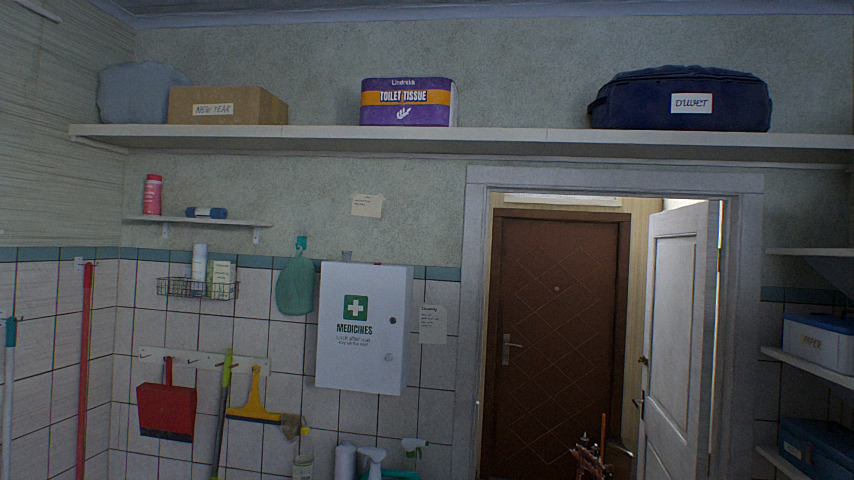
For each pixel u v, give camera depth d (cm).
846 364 118.2
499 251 359.9
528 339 358.4
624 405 343.4
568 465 351.1
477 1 170.2
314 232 183.3
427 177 176.7
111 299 193.9
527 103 171.6
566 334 353.9
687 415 186.0
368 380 164.3
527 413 356.6
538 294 358.2
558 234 357.1
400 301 163.3
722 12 161.0
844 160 147.2
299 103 185.9
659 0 161.5
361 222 180.4
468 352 170.9
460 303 171.9
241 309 187.3
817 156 144.1
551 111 170.1
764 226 157.6
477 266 171.3
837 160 147.9
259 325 185.9
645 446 243.6
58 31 164.2
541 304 357.6
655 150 149.6
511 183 170.2
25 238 156.7
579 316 352.9
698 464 170.6
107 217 190.1
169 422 184.8
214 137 166.2
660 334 228.3
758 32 159.6
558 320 355.2
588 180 165.9
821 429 136.0
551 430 353.7
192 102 165.5
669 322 215.0
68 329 174.5
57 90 165.3
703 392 171.1
